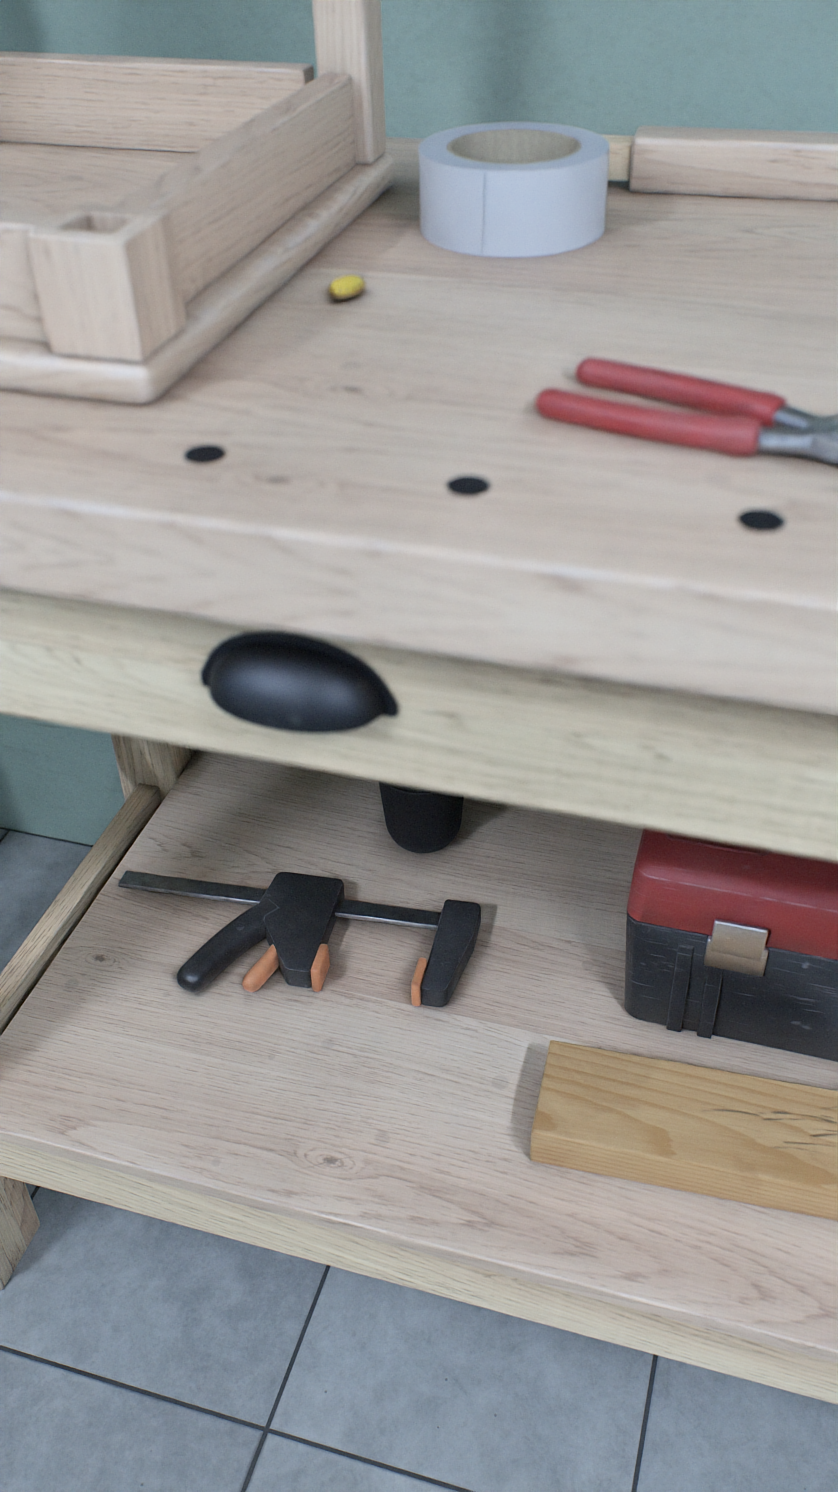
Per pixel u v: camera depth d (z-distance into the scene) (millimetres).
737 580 477
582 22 912
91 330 591
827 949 968
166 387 614
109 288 575
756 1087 987
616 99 936
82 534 544
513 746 620
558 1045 1022
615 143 852
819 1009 1013
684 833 641
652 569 484
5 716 1532
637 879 988
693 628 486
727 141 830
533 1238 934
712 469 547
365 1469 1044
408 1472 1044
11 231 585
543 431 579
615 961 1140
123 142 890
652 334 667
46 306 590
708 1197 957
